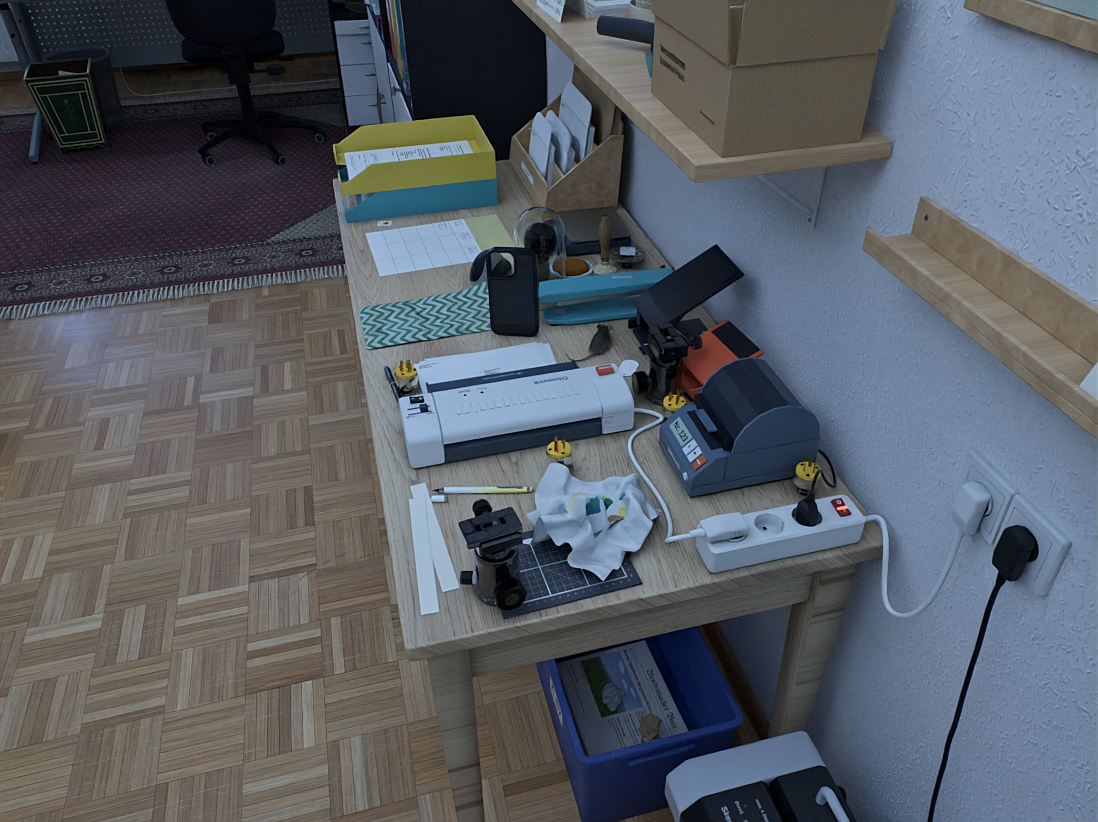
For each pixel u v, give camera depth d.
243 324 3.031
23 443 2.519
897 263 0.942
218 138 4.184
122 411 2.635
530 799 1.637
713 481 1.196
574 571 1.100
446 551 1.135
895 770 1.271
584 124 1.942
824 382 1.276
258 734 1.756
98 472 2.411
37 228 3.651
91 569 2.122
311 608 2.012
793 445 1.195
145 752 1.730
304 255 3.427
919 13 0.948
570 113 2.036
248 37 3.823
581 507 1.100
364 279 1.734
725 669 1.854
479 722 1.768
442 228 1.915
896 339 1.086
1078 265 0.797
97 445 2.506
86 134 4.294
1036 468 0.891
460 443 1.267
